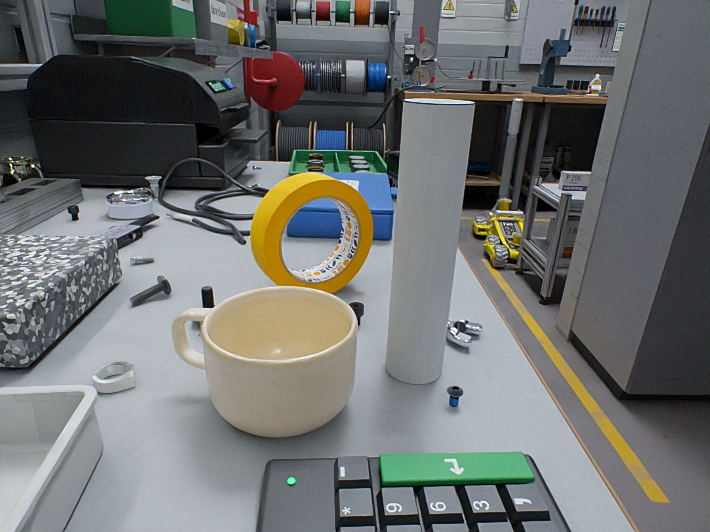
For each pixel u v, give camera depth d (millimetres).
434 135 256
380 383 321
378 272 492
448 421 289
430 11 3839
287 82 2890
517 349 365
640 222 1576
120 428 275
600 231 1817
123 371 320
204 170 757
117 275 440
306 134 3803
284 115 4139
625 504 1289
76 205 679
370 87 3732
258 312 313
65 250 401
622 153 1684
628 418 1610
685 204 1375
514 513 205
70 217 628
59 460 205
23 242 415
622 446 1488
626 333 1642
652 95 1527
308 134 3814
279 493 217
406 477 219
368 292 448
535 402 308
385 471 221
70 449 219
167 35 1089
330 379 253
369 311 414
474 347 366
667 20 1463
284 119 4152
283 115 4139
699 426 1584
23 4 851
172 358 341
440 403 304
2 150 851
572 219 2317
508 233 2958
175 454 258
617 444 1495
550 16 3846
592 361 1876
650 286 1520
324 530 200
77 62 691
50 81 701
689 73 1366
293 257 523
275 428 252
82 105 715
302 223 574
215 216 631
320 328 318
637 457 1448
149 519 222
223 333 294
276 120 4066
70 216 632
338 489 217
